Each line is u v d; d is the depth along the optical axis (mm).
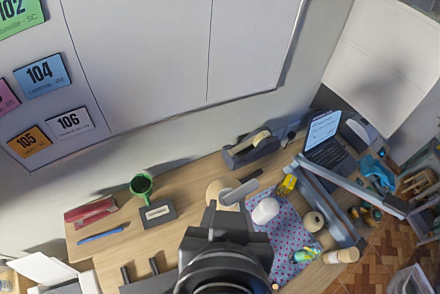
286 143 805
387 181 727
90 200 422
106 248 354
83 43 169
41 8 104
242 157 515
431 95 1277
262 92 438
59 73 172
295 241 584
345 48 426
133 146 374
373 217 590
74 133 249
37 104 180
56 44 147
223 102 396
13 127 170
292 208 667
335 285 1116
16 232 315
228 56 310
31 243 390
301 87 543
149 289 433
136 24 191
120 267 464
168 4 191
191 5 206
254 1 240
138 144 378
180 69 283
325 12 330
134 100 281
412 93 298
